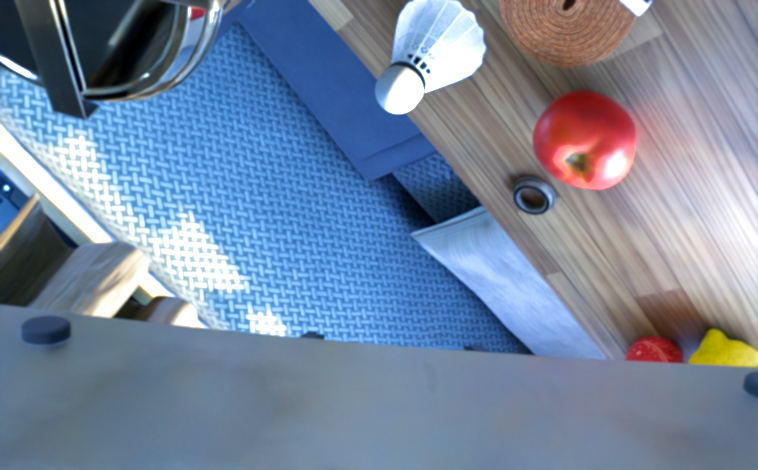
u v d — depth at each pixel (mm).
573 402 65
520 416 61
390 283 941
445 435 56
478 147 463
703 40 326
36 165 732
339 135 858
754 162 361
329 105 820
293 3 730
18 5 192
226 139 825
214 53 840
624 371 75
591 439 57
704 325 477
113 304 605
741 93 336
